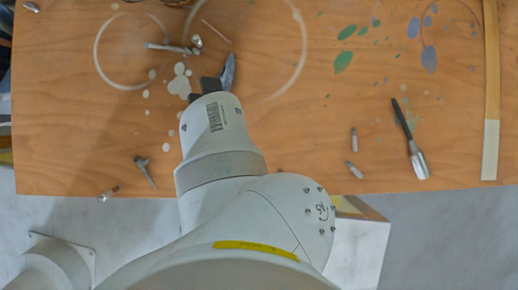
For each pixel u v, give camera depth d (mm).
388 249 1421
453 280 1444
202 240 191
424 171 501
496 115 512
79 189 508
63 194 508
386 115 510
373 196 1401
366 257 572
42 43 489
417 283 1439
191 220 282
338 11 497
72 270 508
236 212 211
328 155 513
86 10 487
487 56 504
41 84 494
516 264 1452
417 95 509
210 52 497
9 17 1119
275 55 500
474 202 1417
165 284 73
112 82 497
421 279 1438
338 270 572
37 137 500
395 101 499
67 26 488
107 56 494
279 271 79
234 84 502
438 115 512
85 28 489
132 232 559
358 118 510
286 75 503
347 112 509
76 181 507
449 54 506
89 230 557
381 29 500
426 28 502
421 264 1432
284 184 245
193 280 72
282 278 76
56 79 494
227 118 305
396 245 1421
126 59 495
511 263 1450
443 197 1410
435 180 520
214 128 302
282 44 499
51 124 499
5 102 1332
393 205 1407
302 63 502
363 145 513
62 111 498
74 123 500
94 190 509
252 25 496
